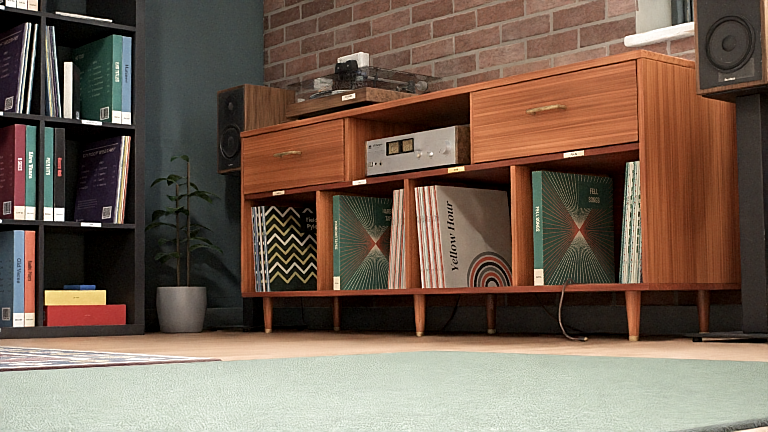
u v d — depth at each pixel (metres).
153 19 4.615
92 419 1.048
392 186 3.796
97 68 4.136
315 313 4.605
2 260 3.839
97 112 4.123
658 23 3.566
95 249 4.269
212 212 4.749
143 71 4.108
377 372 1.697
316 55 4.688
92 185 4.177
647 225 2.884
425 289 3.484
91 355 2.357
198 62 4.745
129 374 1.711
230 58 4.851
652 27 3.544
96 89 4.136
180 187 4.655
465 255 3.536
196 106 4.726
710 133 3.096
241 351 2.610
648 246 2.882
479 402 1.183
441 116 3.812
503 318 3.838
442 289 3.428
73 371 1.798
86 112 4.188
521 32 3.843
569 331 3.625
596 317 3.546
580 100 3.055
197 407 1.162
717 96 2.894
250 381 1.536
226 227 4.790
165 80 4.636
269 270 4.142
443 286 3.462
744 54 2.795
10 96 3.849
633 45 3.463
